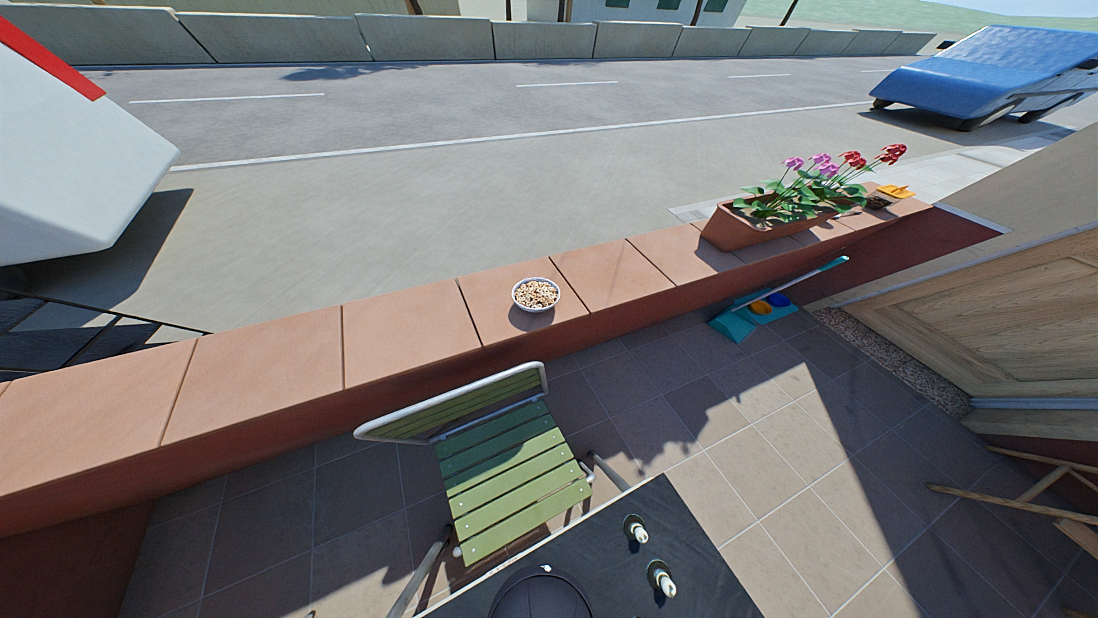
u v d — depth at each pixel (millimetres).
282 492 1039
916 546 1023
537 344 891
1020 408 1263
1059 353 1154
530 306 627
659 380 1409
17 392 496
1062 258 1063
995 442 1258
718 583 483
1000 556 1015
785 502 1093
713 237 862
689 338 1589
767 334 1634
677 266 808
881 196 1167
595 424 1253
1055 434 1101
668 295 921
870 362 1540
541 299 619
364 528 983
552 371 1414
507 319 653
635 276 772
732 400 1358
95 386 509
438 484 1078
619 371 1432
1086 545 834
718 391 1385
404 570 919
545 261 795
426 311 658
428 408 598
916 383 1468
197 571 895
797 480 1145
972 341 1355
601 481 1110
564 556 496
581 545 507
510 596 427
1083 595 957
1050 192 910
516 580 453
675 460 1173
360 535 971
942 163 3587
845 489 1132
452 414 706
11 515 559
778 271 1408
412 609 864
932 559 1001
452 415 708
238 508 1003
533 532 998
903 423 1323
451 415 706
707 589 477
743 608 465
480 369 939
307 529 974
